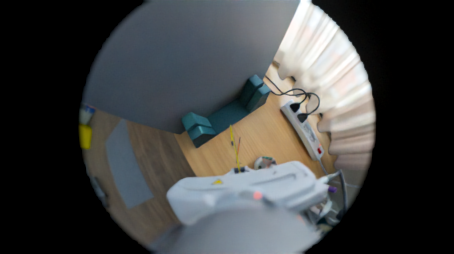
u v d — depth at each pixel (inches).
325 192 2.45
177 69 4.55
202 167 12.74
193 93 7.43
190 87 6.59
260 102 12.07
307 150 12.71
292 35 8.70
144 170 33.94
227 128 13.62
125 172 33.08
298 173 4.02
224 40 4.44
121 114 3.94
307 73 9.19
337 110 8.78
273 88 15.25
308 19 4.26
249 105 12.81
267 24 4.27
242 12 3.02
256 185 4.34
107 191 28.59
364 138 4.66
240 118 13.64
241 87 11.81
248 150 13.13
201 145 13.21
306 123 12.25
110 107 2.99
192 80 6.09
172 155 35.60
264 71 11.10
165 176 33.56
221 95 10.70
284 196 3.00
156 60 3.28
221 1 2.15
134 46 2.01
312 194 2.73
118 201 27.95
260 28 4.48
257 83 10.24
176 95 6.36
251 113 14.31
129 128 38.82
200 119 10.97
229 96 12.21
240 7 2.69
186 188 4.73
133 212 27.38
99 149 35.94
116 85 2.58
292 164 5.13
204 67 5.66
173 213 29.42
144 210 28.63
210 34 3.68
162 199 30.95
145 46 2.36
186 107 8.55
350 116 5.78
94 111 44.58
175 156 35.50
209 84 7.66
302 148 12.84
